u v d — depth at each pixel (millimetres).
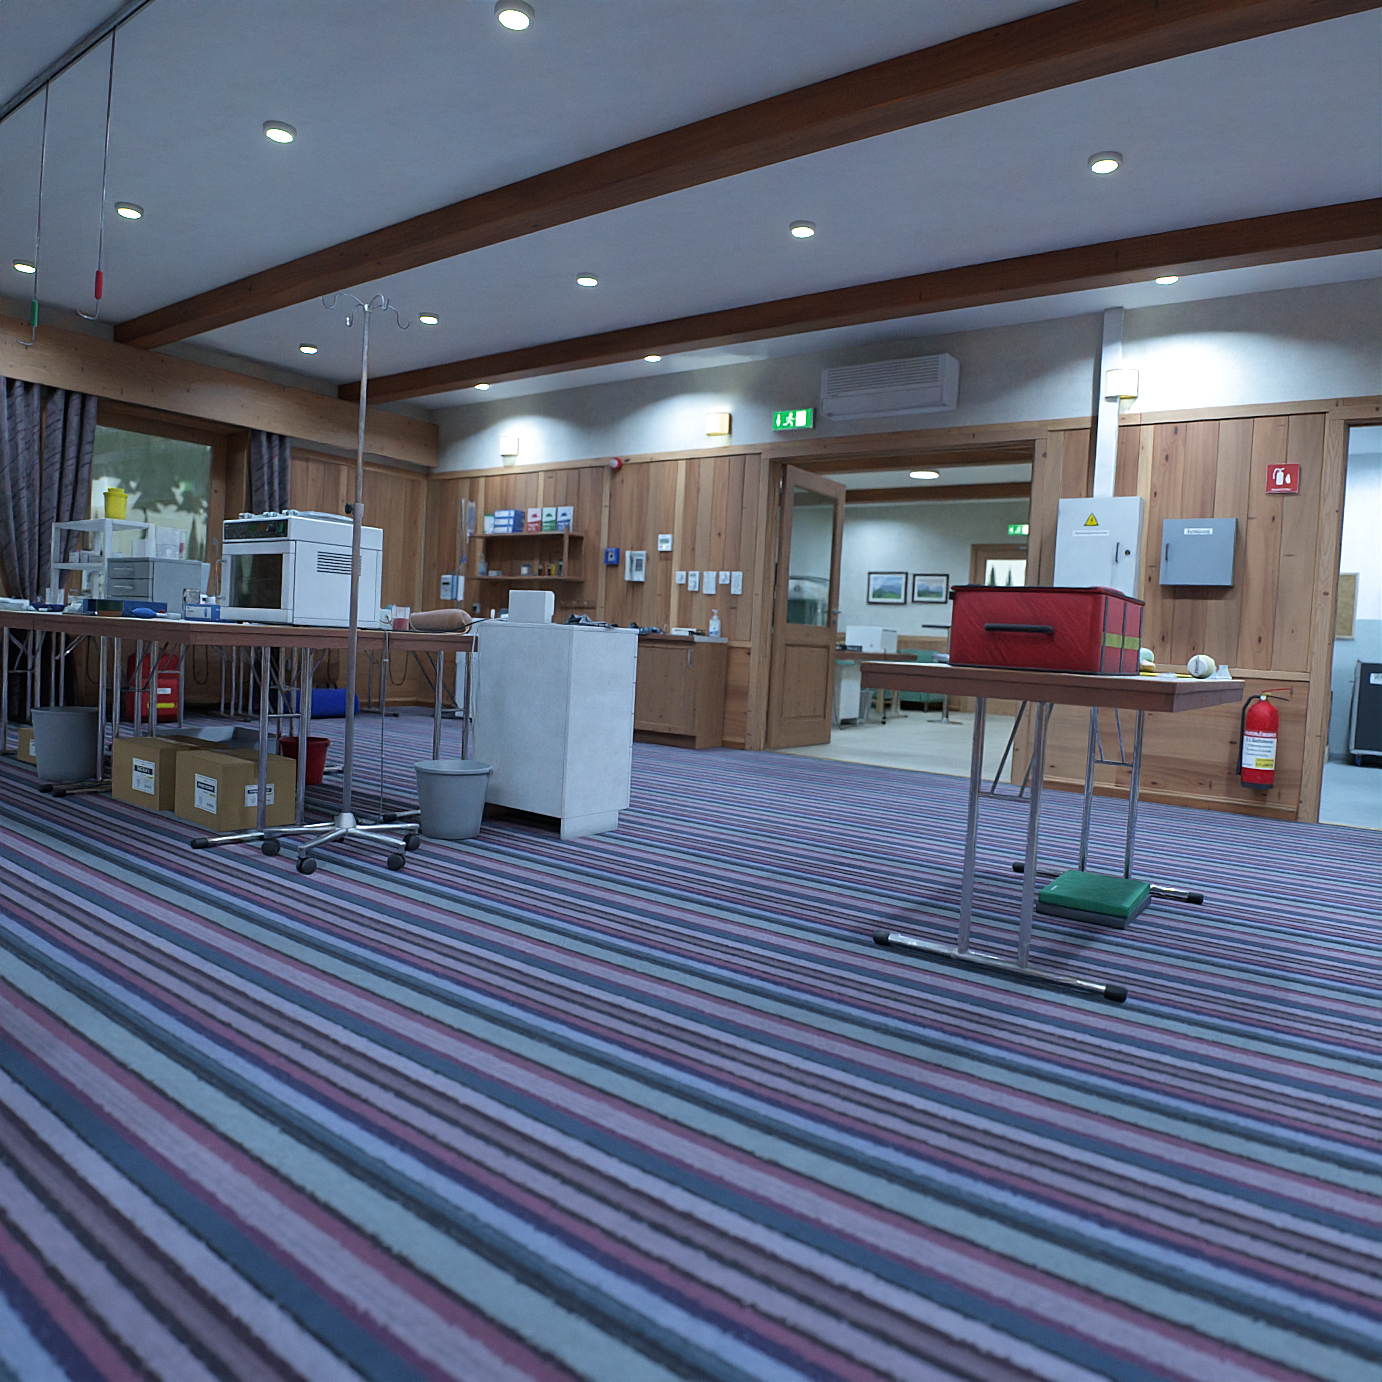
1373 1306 1130
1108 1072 1790
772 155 3634
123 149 4107
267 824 3510
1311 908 3114
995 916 2850
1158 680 2064
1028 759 5779
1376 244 3997
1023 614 2264
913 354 6186
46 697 6434
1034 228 4470
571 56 3317
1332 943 2714
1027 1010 2095
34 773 4313
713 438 7115
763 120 3523
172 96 3663
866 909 2858
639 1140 1466
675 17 3071
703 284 5460
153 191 4526
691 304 5803
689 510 7250
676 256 5074
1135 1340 1065
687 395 7252
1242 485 5086
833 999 2108
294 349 7180
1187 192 4009
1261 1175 1434
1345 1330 1086
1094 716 3149
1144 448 5375
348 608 3477
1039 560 5716
